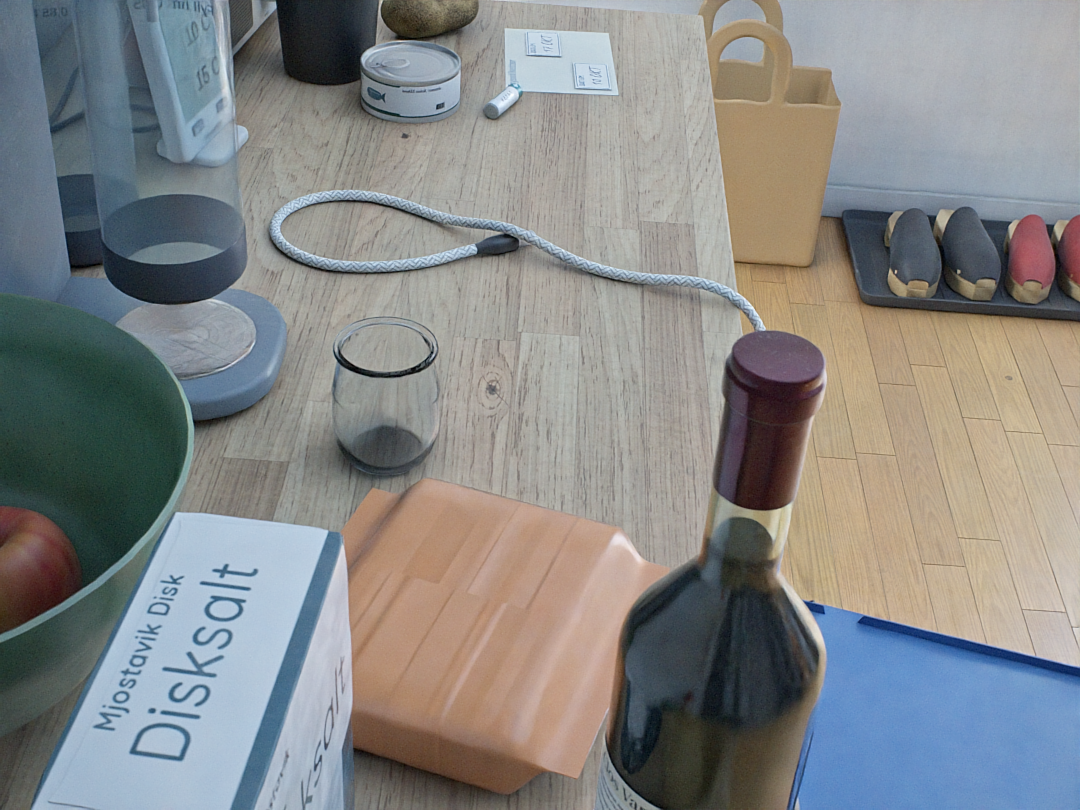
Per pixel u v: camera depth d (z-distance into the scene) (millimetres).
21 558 678
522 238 1068
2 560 673
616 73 1349
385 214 1115
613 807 549
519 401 934
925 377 2584
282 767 491
